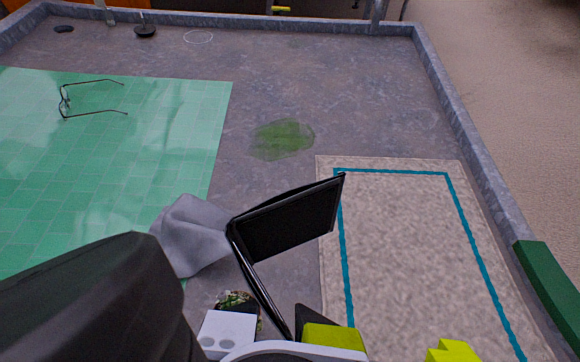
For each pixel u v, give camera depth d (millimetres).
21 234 587
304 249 583
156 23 1119
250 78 930
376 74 960
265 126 798
